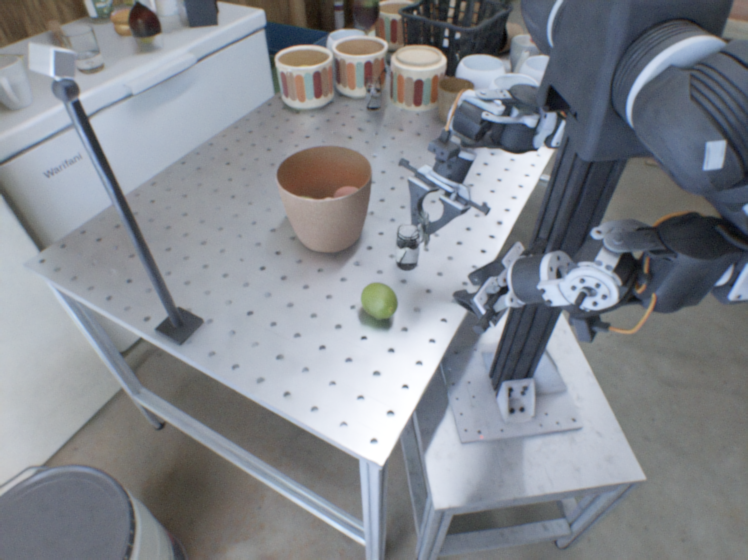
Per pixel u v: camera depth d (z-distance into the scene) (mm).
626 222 500
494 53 1521
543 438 929
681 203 2193
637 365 1588
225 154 1212
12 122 1085
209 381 1573
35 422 1268
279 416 1482
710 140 363
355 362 770
